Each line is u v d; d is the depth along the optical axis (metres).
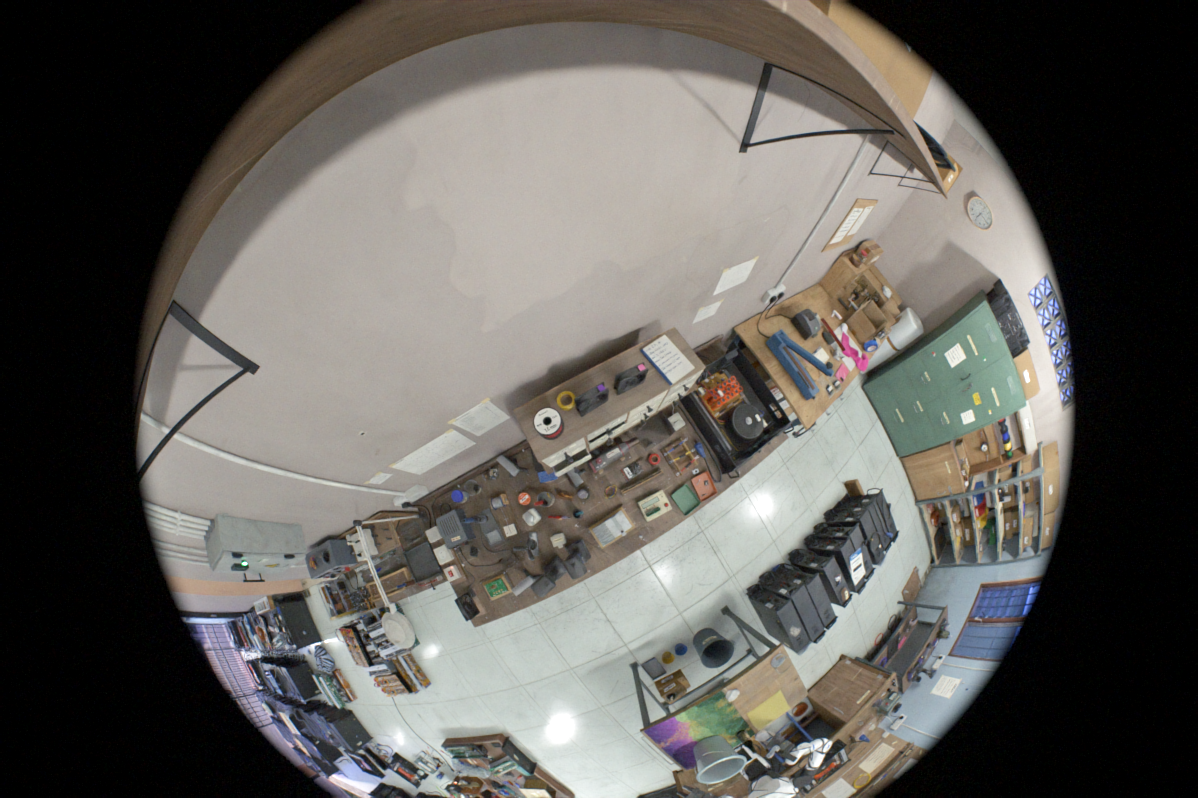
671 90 0.261
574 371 1.040
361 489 0.792
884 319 1.474
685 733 0.806
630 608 1.796
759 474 2.138
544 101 0.230
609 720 1.400
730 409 1.488
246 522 0.380
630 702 1.477
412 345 0.502
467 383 0.734
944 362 1.249
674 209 0.552
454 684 1.456
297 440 0.434
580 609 1.792
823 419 2.301
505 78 0.173
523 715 1.390
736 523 2.007
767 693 0.868
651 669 1.597
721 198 0.571
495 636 1.679
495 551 1.240
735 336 1.856
